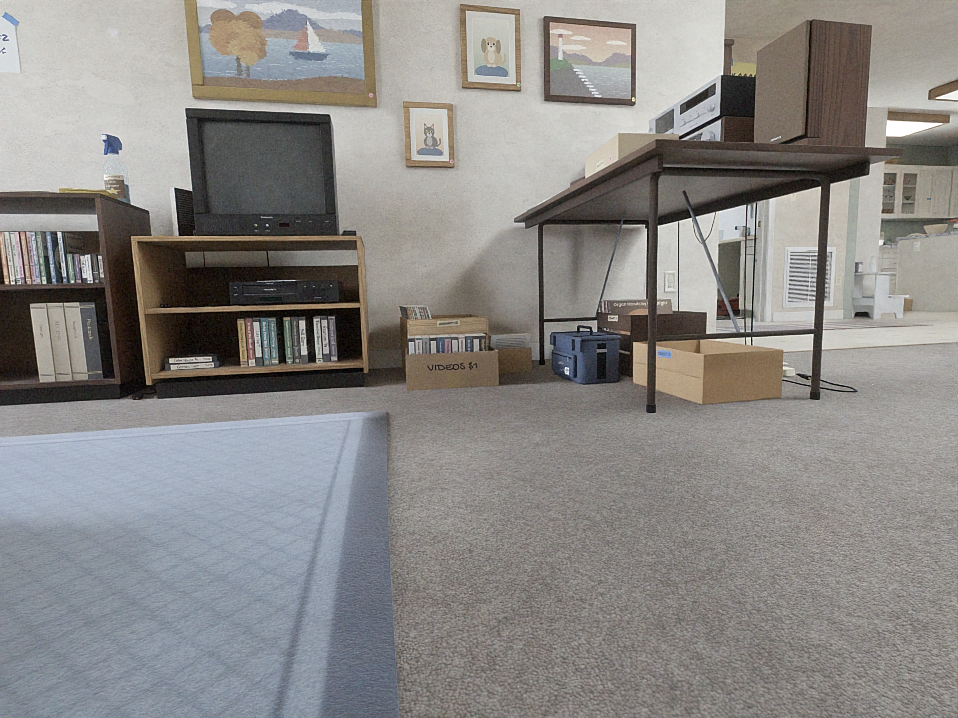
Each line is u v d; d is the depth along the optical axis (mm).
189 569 686
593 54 2578
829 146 1353
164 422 1534
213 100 2267
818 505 848
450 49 2451
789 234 4892
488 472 1041
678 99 2717
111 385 1913
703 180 1660
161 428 1441
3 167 2134
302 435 1329
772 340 3336
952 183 8150
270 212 1902
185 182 2279
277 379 1976
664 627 554
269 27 2258
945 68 5342
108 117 2192
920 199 8080
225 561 704
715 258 2866
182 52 2222
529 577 657
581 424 1391
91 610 600
